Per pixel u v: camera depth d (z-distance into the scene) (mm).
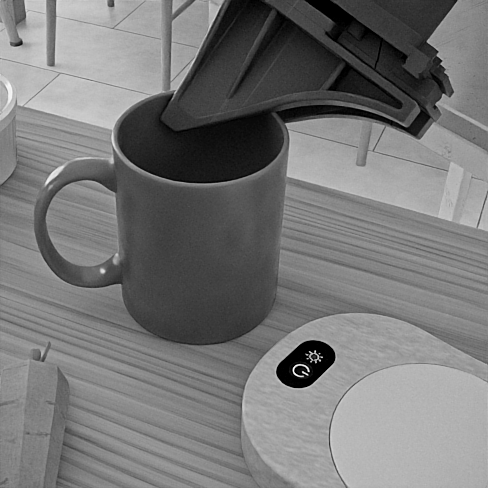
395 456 356
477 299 464
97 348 426
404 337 408
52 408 363
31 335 430
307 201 522
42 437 353
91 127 573
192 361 422
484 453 358
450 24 667
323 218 510
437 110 413
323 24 377
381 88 376
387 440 362
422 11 385
